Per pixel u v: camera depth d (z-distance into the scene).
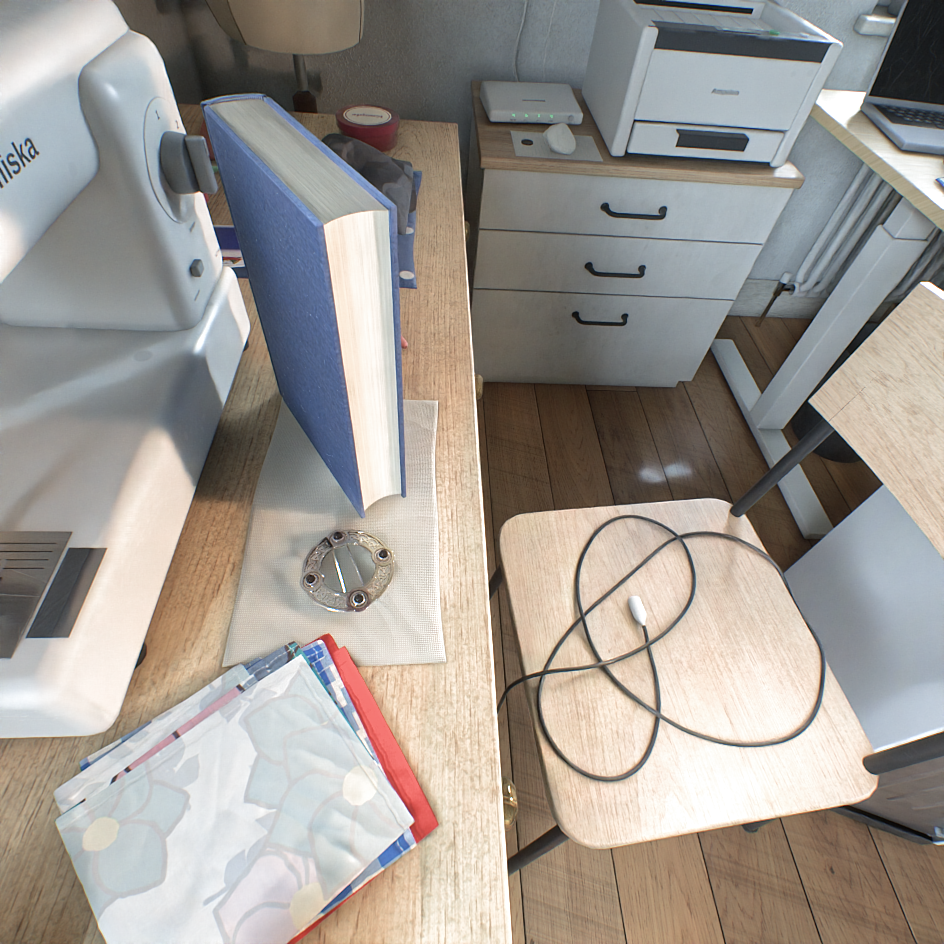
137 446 0.344
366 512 0.422
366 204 0.256
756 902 0.888
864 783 0.597
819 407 0.669
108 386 0.374
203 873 0.268
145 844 0.273
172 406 0.372
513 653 1.114
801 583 1.081
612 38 1.097
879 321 1.534
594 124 1.221
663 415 1.592
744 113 1.046
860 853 0.942
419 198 0.750
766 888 0.900
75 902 0.267
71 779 0.288
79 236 0.352
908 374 0.573
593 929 0.850
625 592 0.721
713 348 1.772
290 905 0.262
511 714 1.040
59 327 0.408
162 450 0.355
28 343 0.395
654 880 0.896
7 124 0.244
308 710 0.321
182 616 0.360
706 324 1.415
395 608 0.374
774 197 1.160
